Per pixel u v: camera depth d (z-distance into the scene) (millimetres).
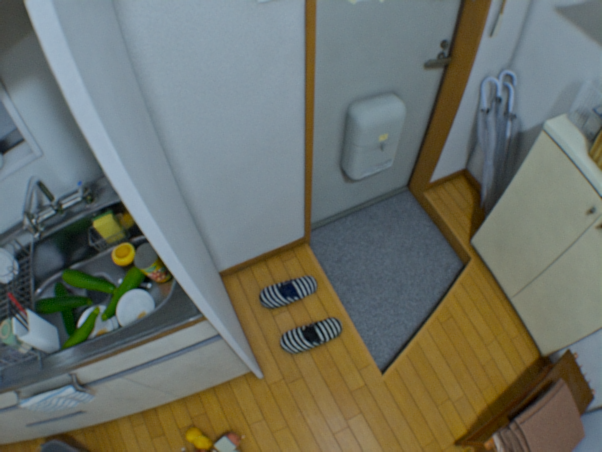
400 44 1130
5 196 709
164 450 1194
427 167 1782
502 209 1381
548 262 1186
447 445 1191
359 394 1350
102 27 343
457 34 1150
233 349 880
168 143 917
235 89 881
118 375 759
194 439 1197
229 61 800
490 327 1479
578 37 849
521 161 1504
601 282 907
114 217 840
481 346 1431
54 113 643
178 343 750
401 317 1630
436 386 1348
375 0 927
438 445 1196
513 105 1401
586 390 951
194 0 618
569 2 789
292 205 1456
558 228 1083
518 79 1293
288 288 1601
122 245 945
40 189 714
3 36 411
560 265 1119
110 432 1211
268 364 1430
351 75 1172
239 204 1290
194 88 817
